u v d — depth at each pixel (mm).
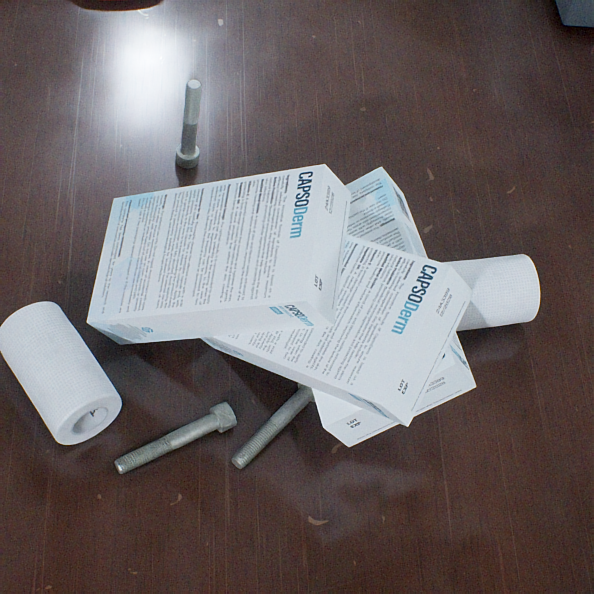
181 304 680
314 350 665
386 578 675
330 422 682
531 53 942
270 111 867
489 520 704
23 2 897
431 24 945
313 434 721
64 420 662
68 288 756
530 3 978
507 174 864
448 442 731
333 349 659
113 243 728
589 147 892
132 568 657
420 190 843
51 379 670
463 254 816
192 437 698
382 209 729
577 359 780
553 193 860
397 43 927
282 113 867
